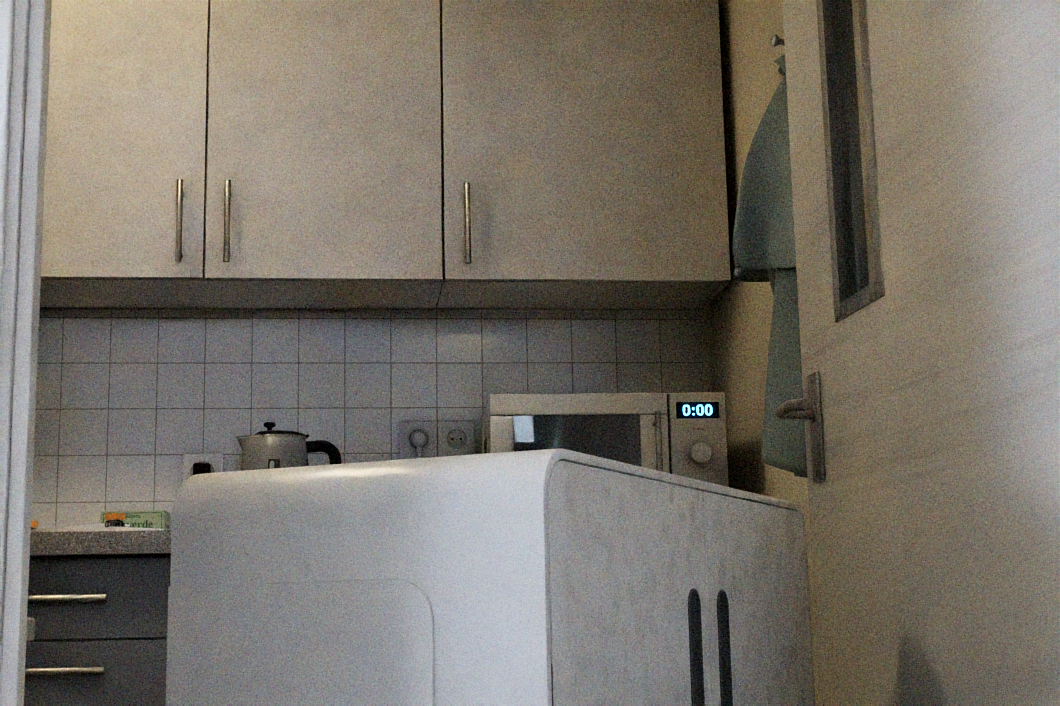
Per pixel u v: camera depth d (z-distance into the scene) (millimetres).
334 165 3231
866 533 2111
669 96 3344
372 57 3285
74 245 3138
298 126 3238
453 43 3311
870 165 2100
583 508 1369
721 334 3483
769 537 1875
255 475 1440
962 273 1816
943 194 1871
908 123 1979
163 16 3249
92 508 3340
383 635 1332
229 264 3167
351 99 3262
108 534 2738
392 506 1354
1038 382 1628
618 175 3298
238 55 3252
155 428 3387
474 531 1318
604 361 3529
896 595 2005
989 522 1740
